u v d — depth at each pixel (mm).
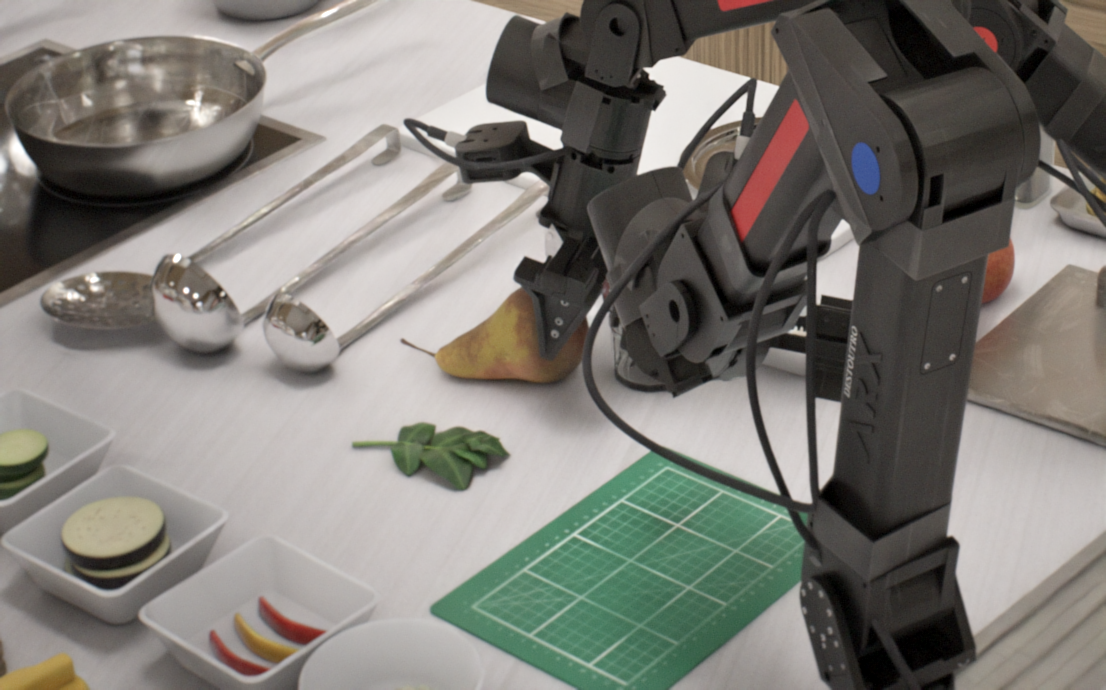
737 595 1494
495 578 1511
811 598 1242
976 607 1482
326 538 1556
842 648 1224
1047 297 1840
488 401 1718
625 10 1587
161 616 1421
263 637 1424
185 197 2021
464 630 1463
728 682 1416
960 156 1099
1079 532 1557
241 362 1769
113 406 1709
